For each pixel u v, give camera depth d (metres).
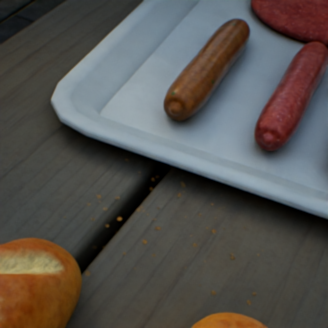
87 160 0.410
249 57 0.505
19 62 0.473
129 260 0.358
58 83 0.435
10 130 0.421
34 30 0.505
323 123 0.458
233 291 0.352
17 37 0.495
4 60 0.473
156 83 0.467
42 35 0.501
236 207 0.396
